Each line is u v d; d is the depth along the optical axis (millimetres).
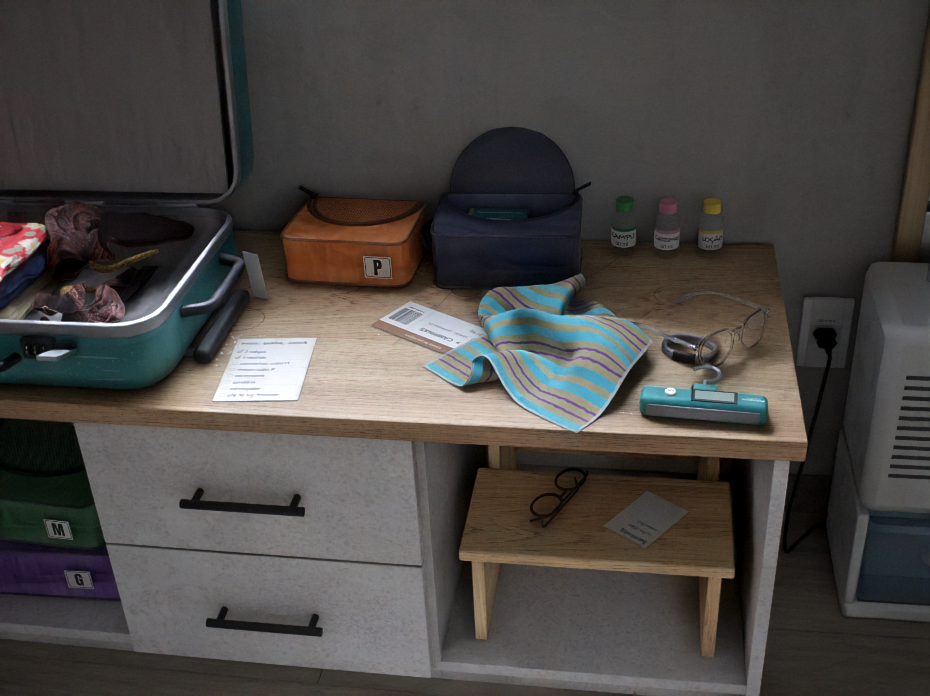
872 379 1571
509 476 1661
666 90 1615
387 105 1689
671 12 1558
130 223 1615
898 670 1637
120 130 1638
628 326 1425
